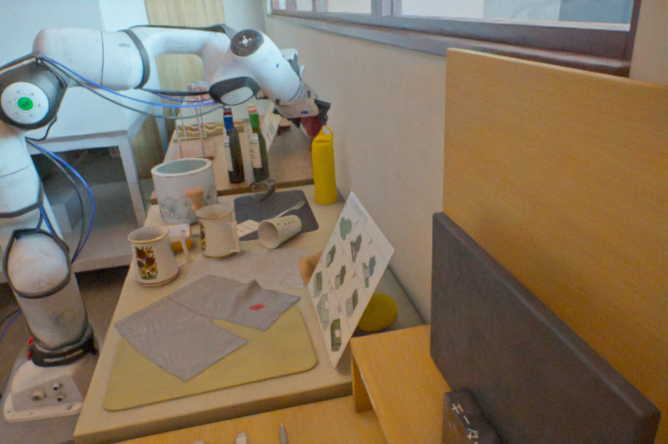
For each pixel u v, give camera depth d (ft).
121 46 3.143
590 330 1.452
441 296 2.033
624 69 1.362
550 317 1.326
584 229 1.415
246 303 3.697
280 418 2.753
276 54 3.505
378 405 2.171
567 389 1.253
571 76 1.379
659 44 1.262
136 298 3.874
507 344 1.532
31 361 3.634
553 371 1.304
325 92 5.829
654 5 1.260
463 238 1.778
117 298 8.894
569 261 1.504
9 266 3.123
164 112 12.841
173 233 4.700
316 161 5.223
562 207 1.500
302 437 2.624
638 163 1.189
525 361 1.439
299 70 3.868
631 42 1.474
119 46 3.135
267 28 12.109
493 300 1.583
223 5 12.331
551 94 1.476
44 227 3.418
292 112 4.143
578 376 1.200
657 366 1.220
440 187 2.807
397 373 2.347
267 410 2.850
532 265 1.708
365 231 3.076
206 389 2.880
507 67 1.688
